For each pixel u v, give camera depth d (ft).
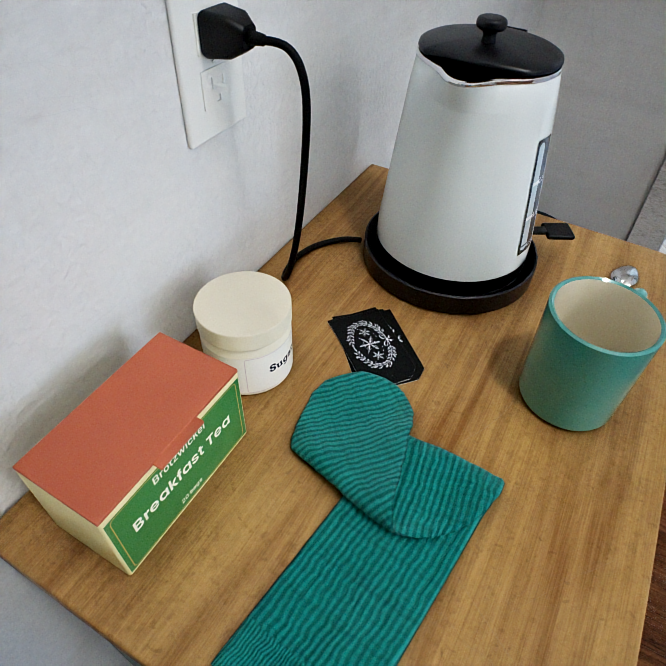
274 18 1.429
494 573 1.148
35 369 1.155
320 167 1.991
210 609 1.081
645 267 1.920
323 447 1.306
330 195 2.156
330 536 1.184
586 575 1.147
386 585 1.113
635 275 1.840
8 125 0.902
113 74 1.052
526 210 1.564
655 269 1.914
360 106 2.095
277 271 1.840
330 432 1.357
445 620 1.079
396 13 2.067
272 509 1.239
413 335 1.645
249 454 1.340
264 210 1.757
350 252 1.926
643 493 1.288
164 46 1.138
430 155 1.462
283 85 1.586
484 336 1.651
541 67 1.300
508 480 1.307
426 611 1.082
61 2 0.899
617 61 4.416
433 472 1.278
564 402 1.340
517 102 1.327
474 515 1.200
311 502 1.255
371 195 2.197
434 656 1.031
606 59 4.448
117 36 1.026
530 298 1.781
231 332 1.306
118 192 1.182
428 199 1.532
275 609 1.073
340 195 2.190
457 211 1.517
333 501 1.258
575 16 4.363
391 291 1.761
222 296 1.395
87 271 1.187
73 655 1.699
